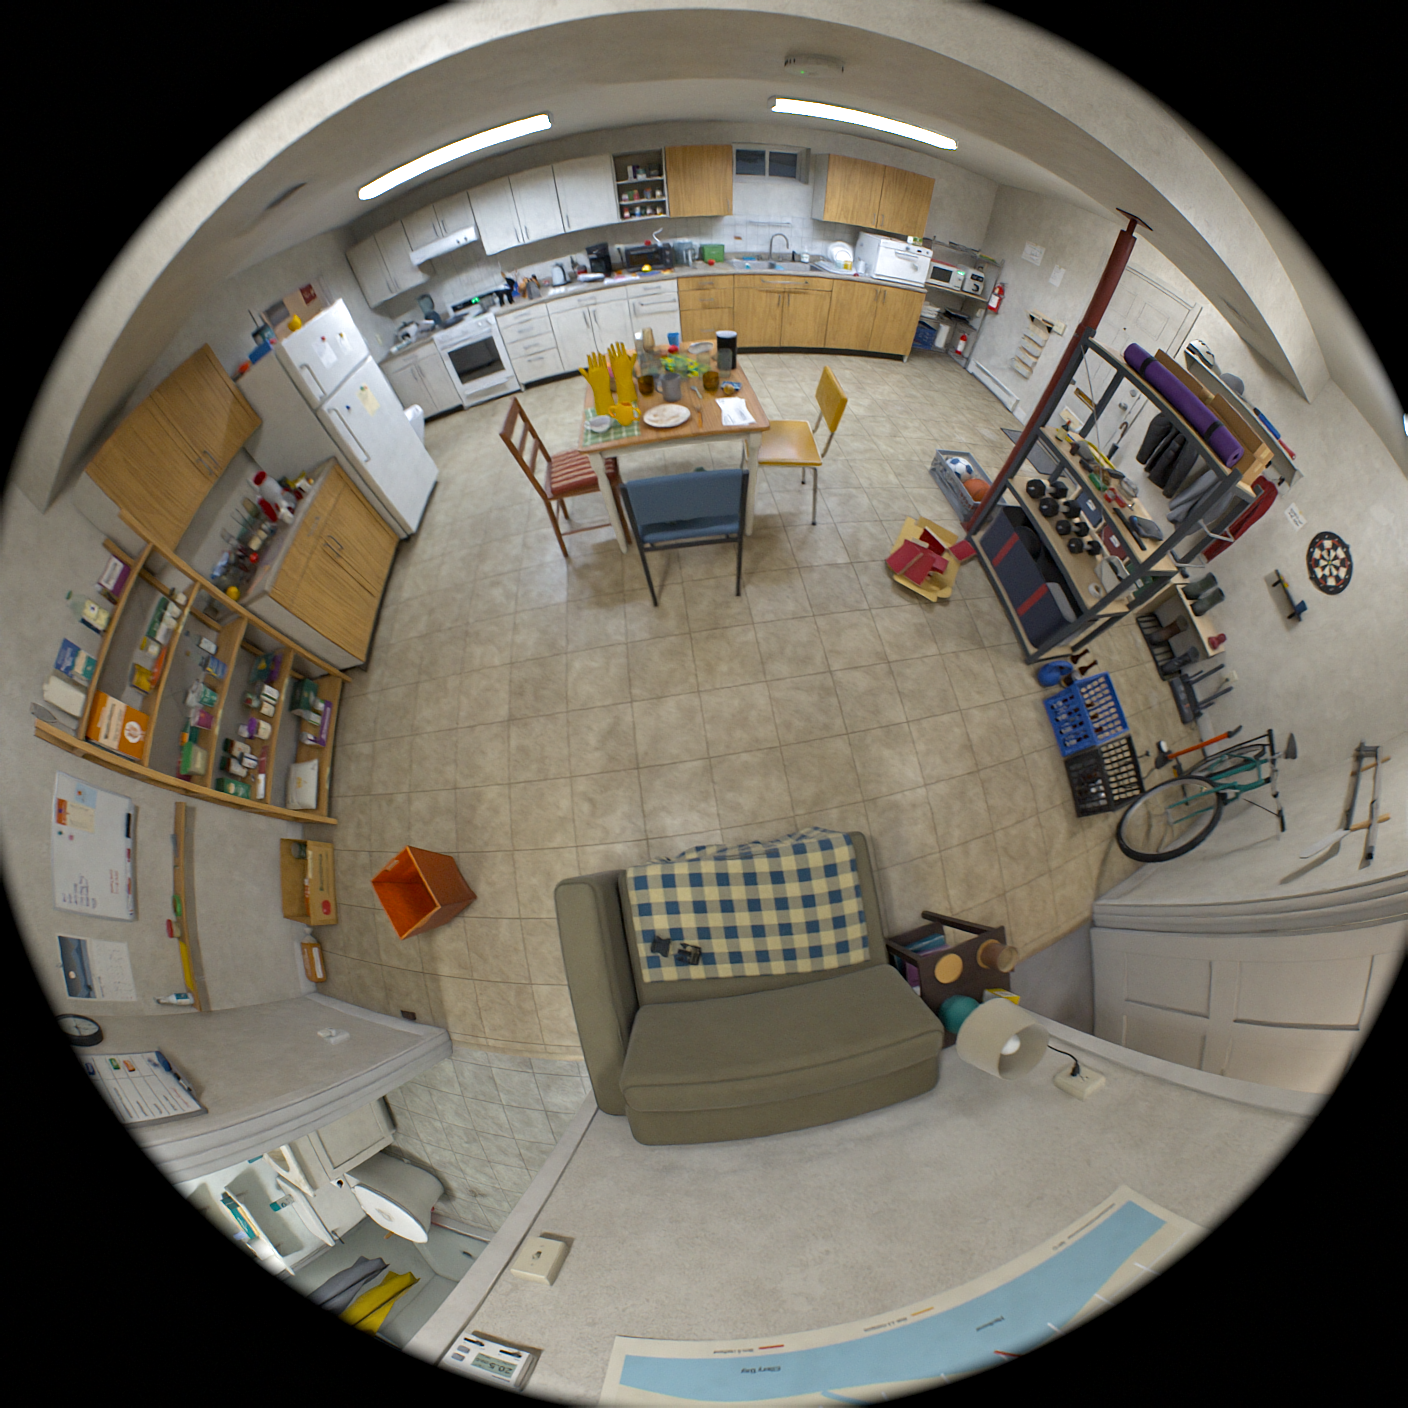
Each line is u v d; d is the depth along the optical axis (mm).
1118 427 1799
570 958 912
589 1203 366
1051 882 1417
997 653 1875
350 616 1715
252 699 1259
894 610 1973
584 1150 567
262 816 1261
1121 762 1608
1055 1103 375
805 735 1741
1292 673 788
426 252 1471
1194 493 1262
